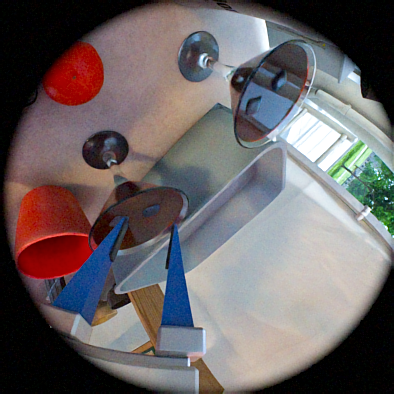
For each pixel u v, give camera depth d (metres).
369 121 1.182
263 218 0.739
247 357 0.628
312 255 0.637
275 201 0.726
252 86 0.131
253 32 0.226
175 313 0.080
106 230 0.155
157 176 0.300
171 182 0.281
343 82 1.244
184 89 0.241
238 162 0.235
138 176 0.312
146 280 0.369
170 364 0.064
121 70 0.177
